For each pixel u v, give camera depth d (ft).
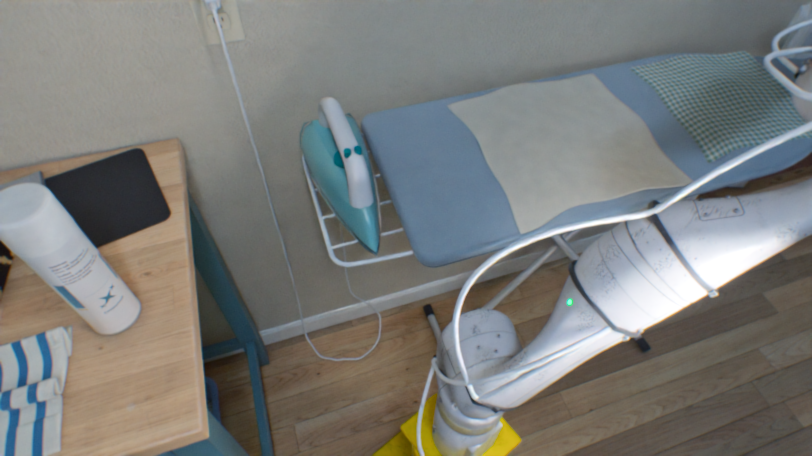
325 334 5.405
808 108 1.197
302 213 4.025
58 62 2.566
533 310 5.650
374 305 5.448
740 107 3.382
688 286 1.357
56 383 2.026
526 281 5.889
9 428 1.970
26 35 2.426
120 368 2.142
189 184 3.429
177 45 2.701
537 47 3.546
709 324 5.593
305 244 4.332
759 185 6.960
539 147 3.083
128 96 2.822
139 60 2.693
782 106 3.400
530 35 3.445
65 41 2.503
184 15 2.598
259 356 4.995
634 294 1.408
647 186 2.890
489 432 2.193
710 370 5.253
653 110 3.341
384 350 5.304
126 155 2.931
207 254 3.629
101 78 2.698
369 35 3.037
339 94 3.286
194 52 2.760
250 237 4.033
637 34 3.775
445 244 2.601
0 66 2.490
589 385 5.120
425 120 3.219
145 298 2.357
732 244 1.277
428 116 3.245
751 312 5.702
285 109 3.234
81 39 2.521
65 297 1.979
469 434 2.146
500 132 3.158
